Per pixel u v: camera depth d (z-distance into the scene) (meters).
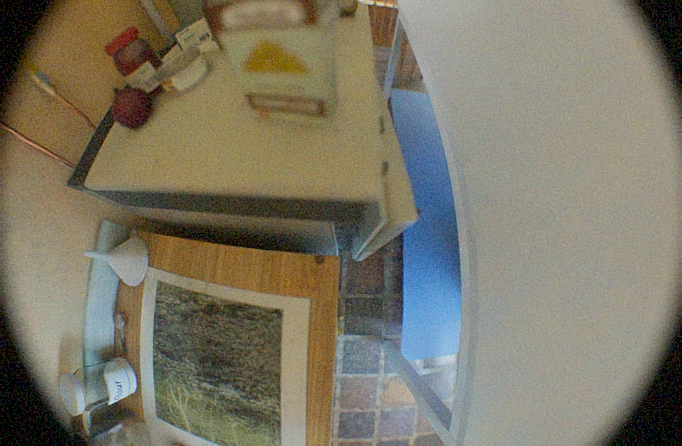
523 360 0.156
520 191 0.216
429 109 1.313
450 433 0.243
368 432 0.781
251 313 0.287
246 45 0.114
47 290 0.120
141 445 0.131
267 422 0.216
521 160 0.212
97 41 0.161
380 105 0.364
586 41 0.081
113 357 0.213
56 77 0.111
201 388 0.227
